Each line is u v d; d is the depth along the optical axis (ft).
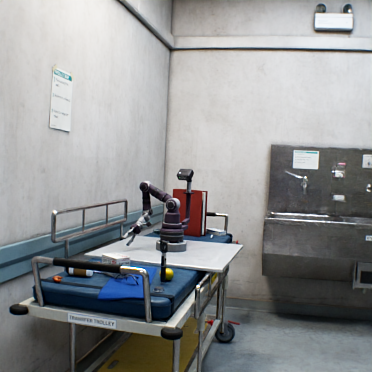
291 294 12.870
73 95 7.674
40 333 6.958
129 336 9.014
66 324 7.836
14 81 5.953
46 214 7.034
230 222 13.203
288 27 12.581
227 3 12.953
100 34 8.547
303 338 10.932
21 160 6.265
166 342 8.752
